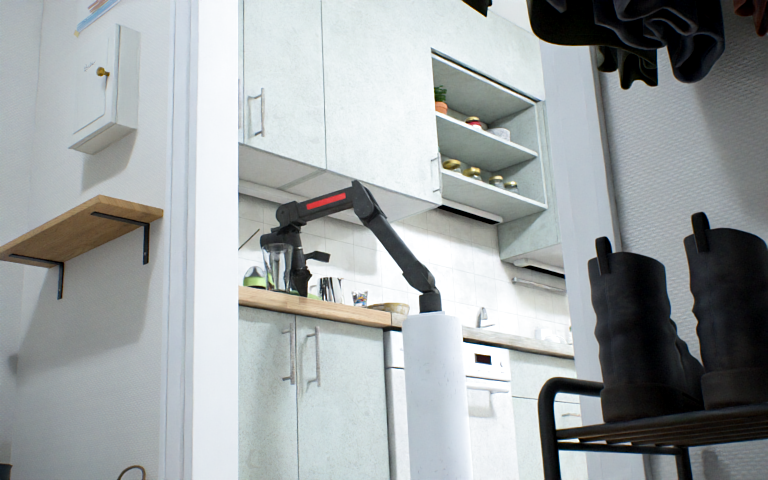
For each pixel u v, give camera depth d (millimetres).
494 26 4264
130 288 2270
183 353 2049
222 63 2305
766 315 904
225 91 2289
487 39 4194
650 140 1337
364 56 3505
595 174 1370
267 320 2551
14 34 2877
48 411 2443
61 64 2795
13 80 2836
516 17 4350
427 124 3678
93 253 2434
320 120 3244
